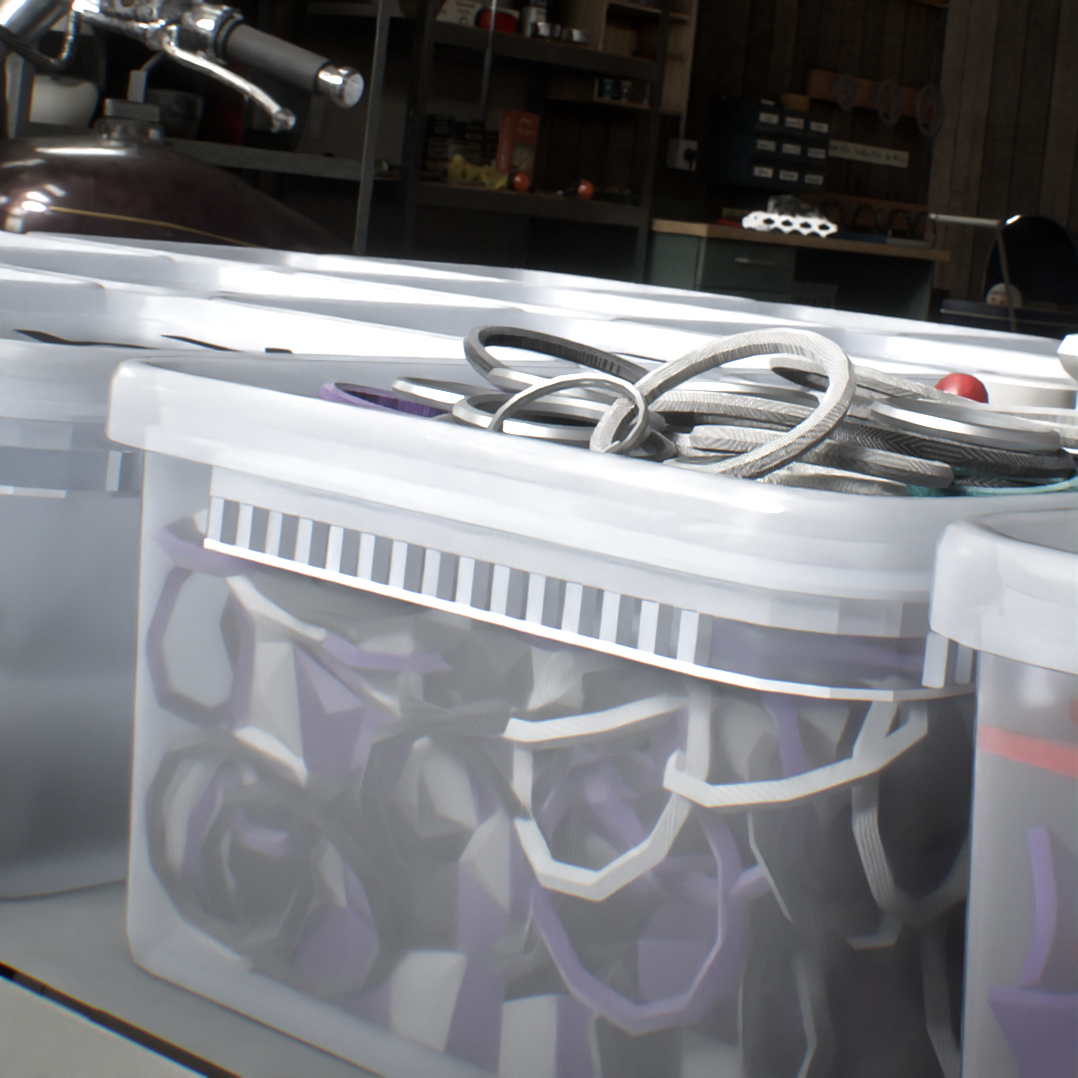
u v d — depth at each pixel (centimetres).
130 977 46.0
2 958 46.3
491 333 52.0
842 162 768.7
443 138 613.9
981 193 1026.8
